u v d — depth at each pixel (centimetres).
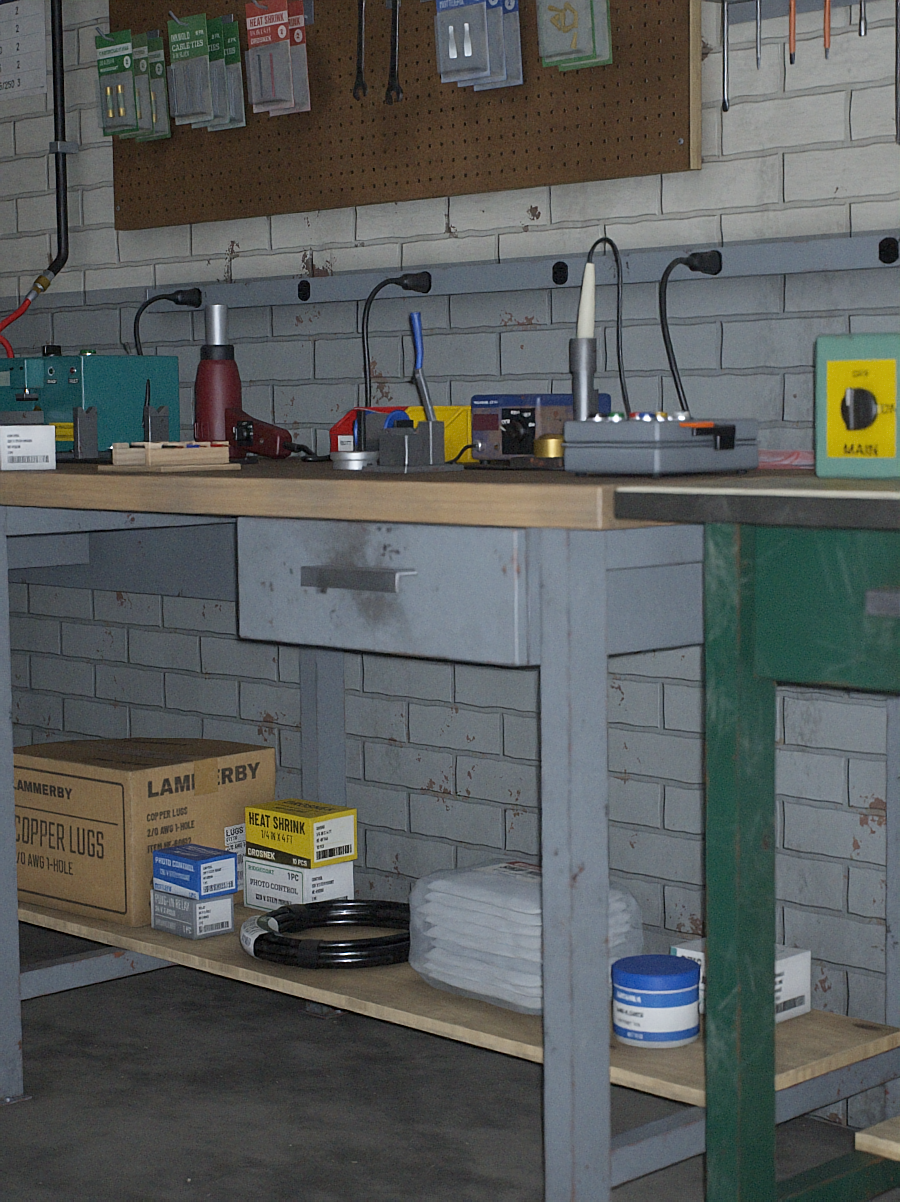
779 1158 291.0
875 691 294.5
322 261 365.9
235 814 352.8
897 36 279.6
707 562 217.1
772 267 297.7
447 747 353.0
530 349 334.2
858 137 290.3
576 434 248.9
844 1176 232.9
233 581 376.3
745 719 216.6
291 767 380.6
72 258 415.2
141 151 393.2
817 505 202.3
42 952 406.3
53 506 288.1
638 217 317.6
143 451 294.5
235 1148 297.6
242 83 370.7
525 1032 279.6
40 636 431.3
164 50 386.6
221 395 357.0
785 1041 274.3
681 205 311.9
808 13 294.5
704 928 318.1
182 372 394.2
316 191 361.3
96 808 342.6
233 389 358.0
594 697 234.1
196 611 396.2
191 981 384.4
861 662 203.9
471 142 335.8
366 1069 332.2
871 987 298.3
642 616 248.9
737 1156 219.7
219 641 392.1
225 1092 321.9
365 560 250.7
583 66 313.6
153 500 272.7
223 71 368.4
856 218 291.4
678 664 318.1
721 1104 220.7
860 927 298.9
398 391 355.2
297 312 371.2
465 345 343.9
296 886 342.6
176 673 401.6
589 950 235.8
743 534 214.9
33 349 426.2
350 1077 328.4
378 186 350.8
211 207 380.5
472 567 238.7
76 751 359.3
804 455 268.5
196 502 266.8
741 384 306.6
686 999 272.7
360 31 340.9
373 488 244.4
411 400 353.3
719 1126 221.0
